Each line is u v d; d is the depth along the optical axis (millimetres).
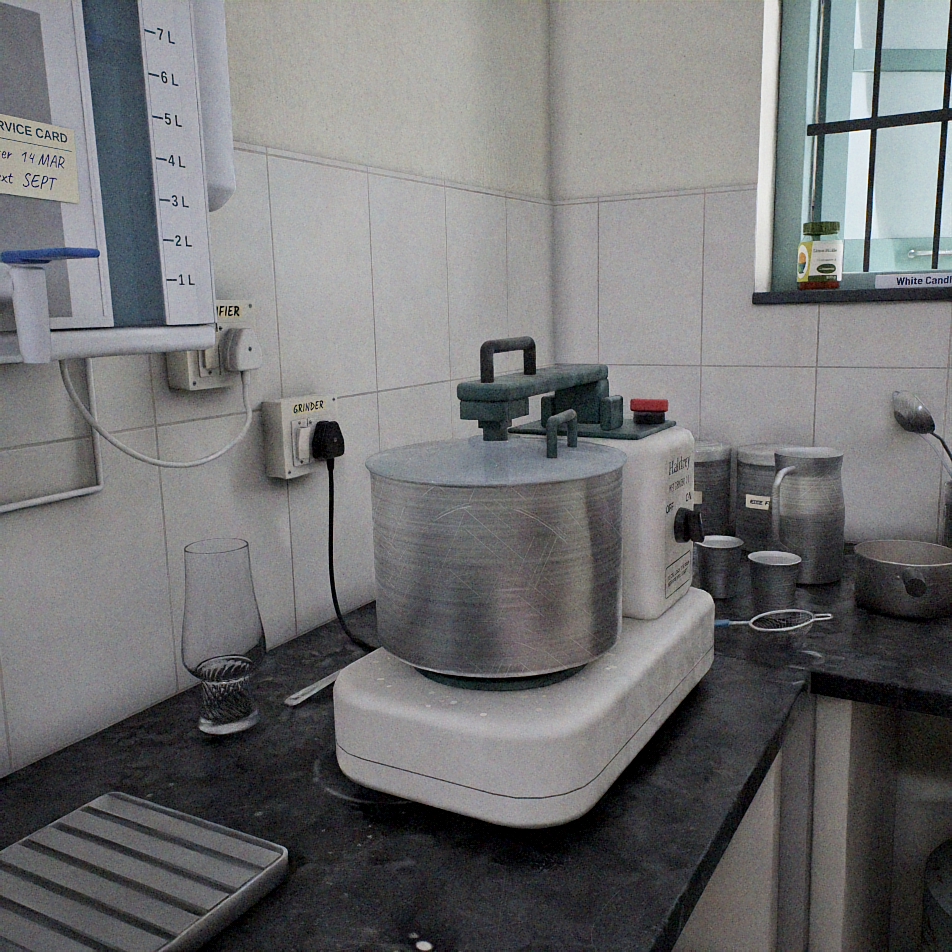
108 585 971
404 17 1360
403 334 1397
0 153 622
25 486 882
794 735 1112
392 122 1352
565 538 755
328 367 1252
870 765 1304
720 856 772
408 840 762
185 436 1045
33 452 887
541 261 1774
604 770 782
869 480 1604
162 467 1021
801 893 1141
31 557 893
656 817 787
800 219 1709
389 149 1350
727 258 1658
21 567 885
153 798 838
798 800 1123
